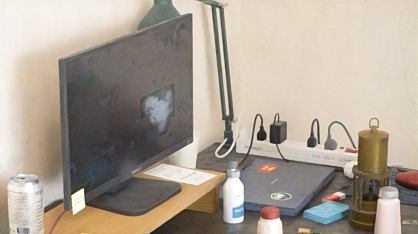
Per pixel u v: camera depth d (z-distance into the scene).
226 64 3.018
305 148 2.969
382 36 3.085
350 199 2.709
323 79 3.192
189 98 2.610
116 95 2.331
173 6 2.672
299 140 3.272
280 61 3.236
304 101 3.234
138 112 2.417
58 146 2.475
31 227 2.214
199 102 3.079
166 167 2.656
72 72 2.181
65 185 2.222
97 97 2.269
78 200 2.255
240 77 3.304
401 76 3.090
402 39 3.063
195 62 3.030
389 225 2.450
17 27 2.289
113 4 2.615
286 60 3.227
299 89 3.232
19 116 2.330
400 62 3.081
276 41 3.226
